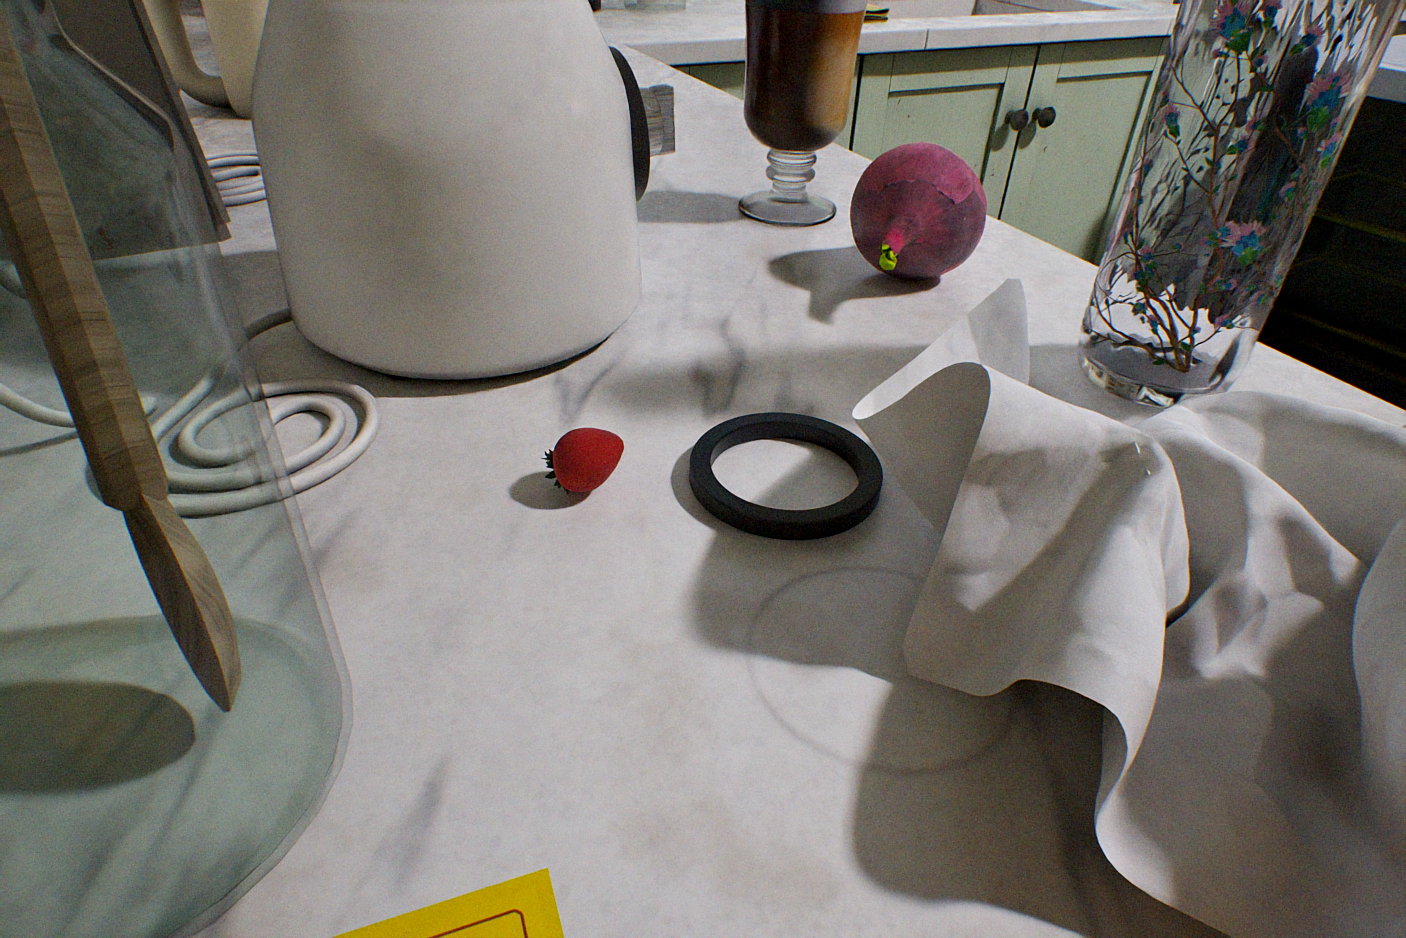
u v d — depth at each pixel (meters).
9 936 0.185
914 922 0.194
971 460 0.230
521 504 0.312
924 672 0.247
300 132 0.322
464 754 0.226
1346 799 0.222
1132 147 1.627
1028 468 0.233
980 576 0.241
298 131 0.323
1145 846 0.199
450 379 0.376
